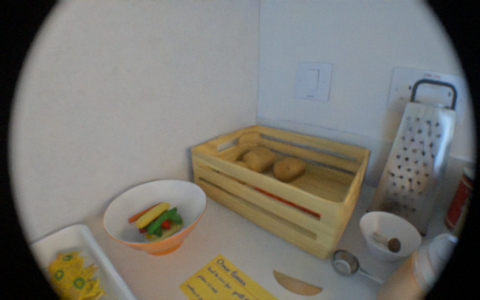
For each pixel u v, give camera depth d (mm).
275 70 538
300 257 288
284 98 545
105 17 260
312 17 438
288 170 429
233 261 284
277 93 554
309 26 449
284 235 313
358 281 246
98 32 259
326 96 465
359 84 421
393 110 386
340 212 246
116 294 222
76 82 254
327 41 435
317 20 434
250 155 491
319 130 497
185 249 302
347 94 443
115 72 292
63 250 262
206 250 301
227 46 457
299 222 286
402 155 311
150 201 348
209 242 316
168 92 371
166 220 300
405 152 307
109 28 269
